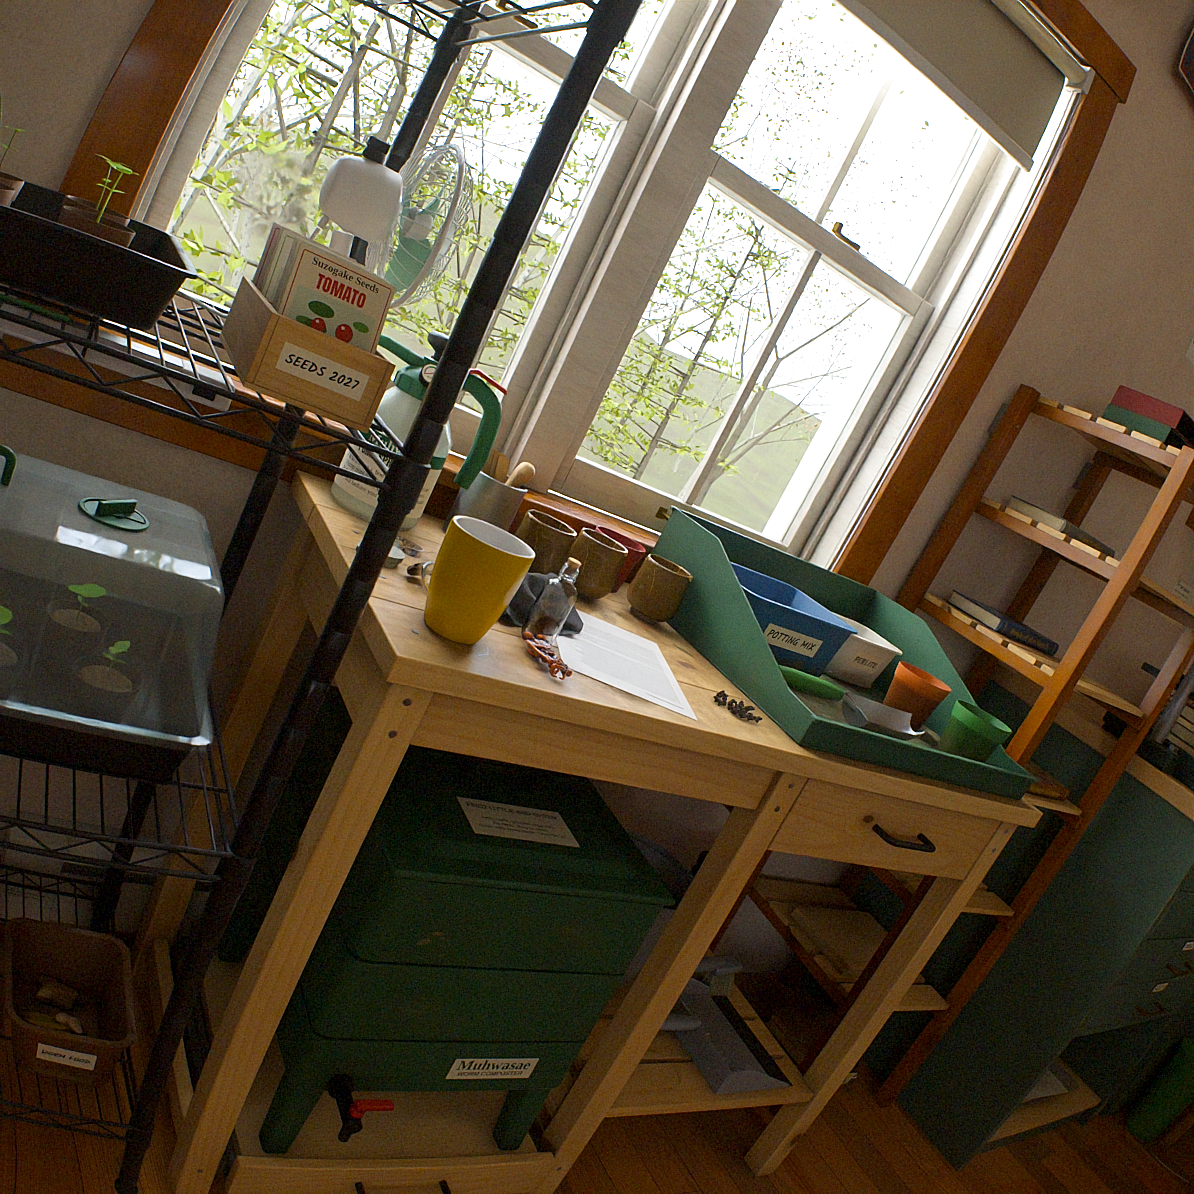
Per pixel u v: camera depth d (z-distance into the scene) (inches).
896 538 71.99
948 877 56.14
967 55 57.26
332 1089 41.44
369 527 31.68
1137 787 70.02
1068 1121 84.77
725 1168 62.64
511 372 56.69
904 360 68.80
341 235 38.46
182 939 54.37
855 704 53.64
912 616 66.13
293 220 48.61
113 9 37.00
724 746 42.09
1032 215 63.62
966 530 74.97
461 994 42.93
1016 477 74.87
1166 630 94.89
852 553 69.69
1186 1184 80.24
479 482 49.89
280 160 47.09
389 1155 46.15
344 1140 40.34
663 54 53.73
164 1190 41.37
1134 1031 84.82
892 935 66.42
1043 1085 81.35
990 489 74.15
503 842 43.28
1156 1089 86.45
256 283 34.43
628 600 53.96
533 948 43.65
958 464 71.46
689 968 48.91
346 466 46.35
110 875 50.93
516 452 57.45
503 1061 46.20
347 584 32.04
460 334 29.94
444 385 30.30
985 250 65.96
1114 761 69.44
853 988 67.77
